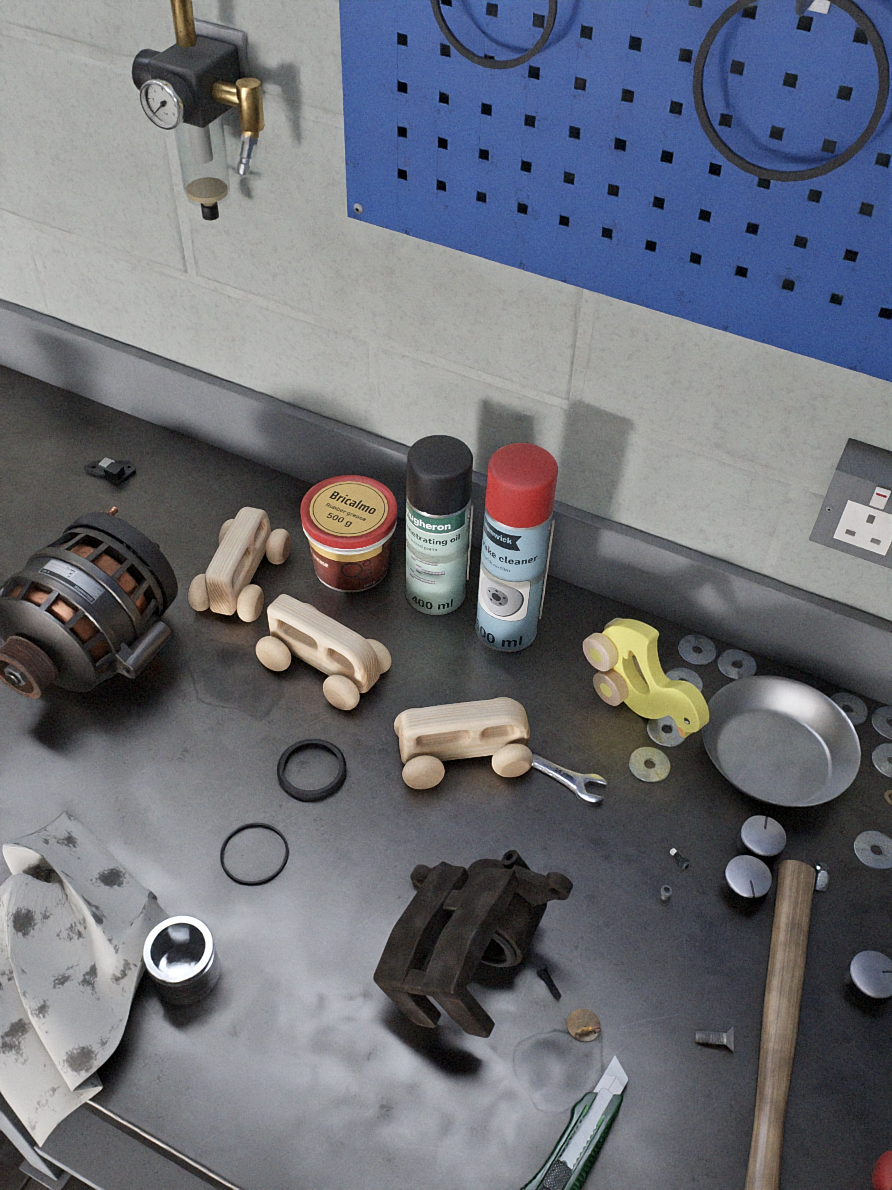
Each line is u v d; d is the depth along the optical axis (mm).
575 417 1128
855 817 1084
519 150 924
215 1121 891
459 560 1186
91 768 1098
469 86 906
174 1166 1550
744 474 1079
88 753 1109
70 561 1091
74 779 1089
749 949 995
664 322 1006
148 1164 1551
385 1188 862
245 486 1360
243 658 1190
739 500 1103
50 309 1400
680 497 1135
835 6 748
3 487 1348
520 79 882
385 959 925
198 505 1337
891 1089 920
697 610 1206
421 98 933
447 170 968
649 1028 947
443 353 1151
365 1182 865
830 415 992
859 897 1030
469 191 972
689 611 1213
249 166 1021
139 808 1071
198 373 1339
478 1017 880
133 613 1110
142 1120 890
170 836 1052
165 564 1146
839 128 798
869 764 1124
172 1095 903
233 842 1050
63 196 1252
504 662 1196
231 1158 873
